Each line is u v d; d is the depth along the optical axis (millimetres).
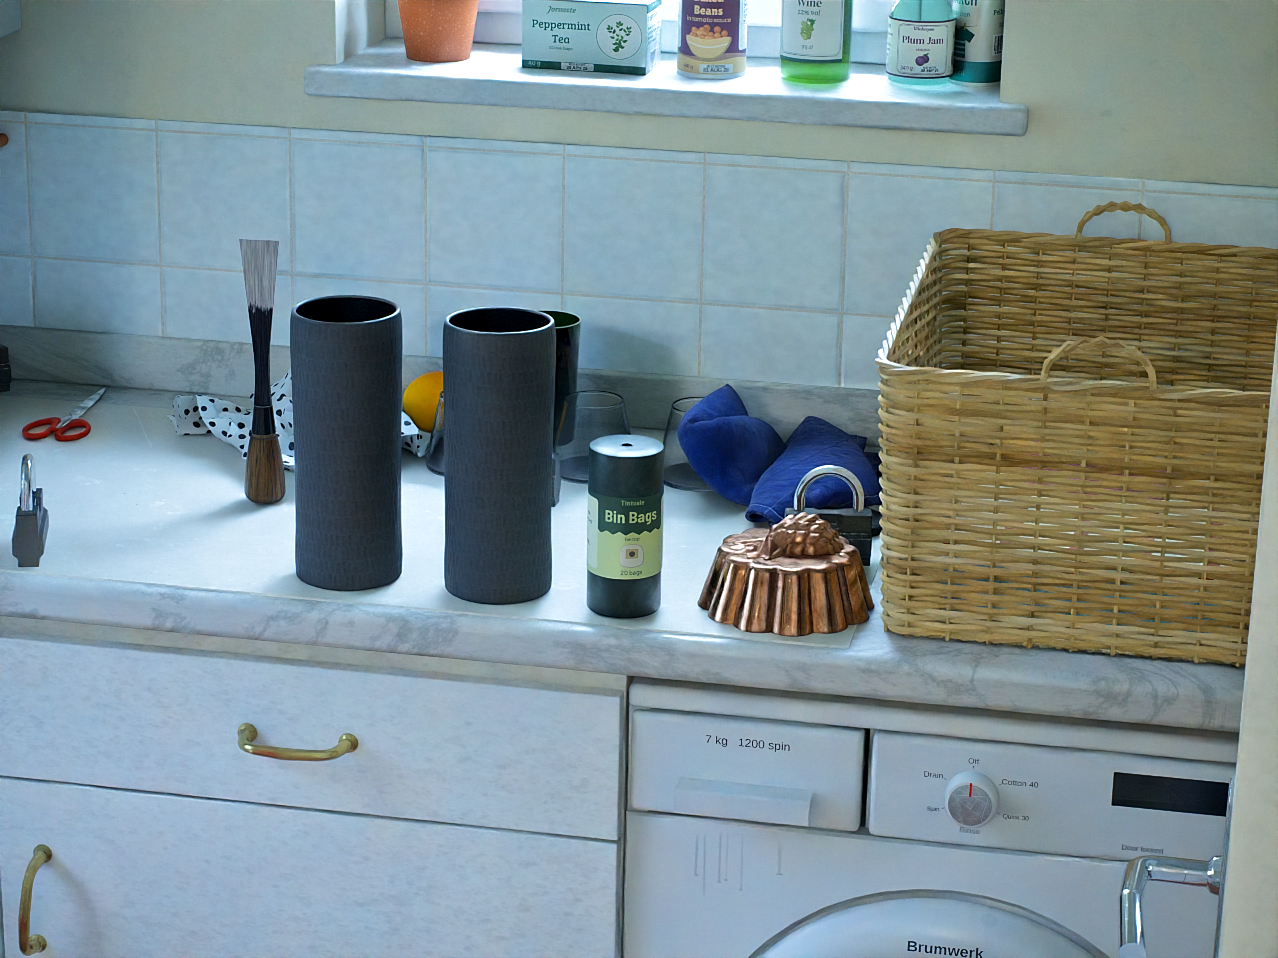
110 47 3081
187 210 3112
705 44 2992
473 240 3058
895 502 2459
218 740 2632
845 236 2977
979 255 2907
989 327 2926
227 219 3106
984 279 2914
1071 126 2904
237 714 2620
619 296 3045
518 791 2587
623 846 2606
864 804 2623
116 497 2813
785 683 2477
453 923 2641
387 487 2564
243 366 3141
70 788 2678
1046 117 2907
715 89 2947
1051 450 2414
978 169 2930
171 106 3088
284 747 2620
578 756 2565
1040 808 2502
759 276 3008
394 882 2640
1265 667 834
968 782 2487
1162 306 2887
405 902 2644
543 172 3020
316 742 2612
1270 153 2873
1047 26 2879
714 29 2987
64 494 2819
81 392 3160
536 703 2557
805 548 2530
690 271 3021
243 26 3045
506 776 2585
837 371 3022
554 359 2520
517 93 2982
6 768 2685
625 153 2996
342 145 3055
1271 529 822
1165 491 2402
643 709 2557
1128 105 2887
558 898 2612
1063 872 2520
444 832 2614
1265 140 2870
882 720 2508
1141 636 2454
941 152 2939
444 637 2527
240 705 2616
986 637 2481
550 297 3060
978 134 2925
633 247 3025
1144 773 2473
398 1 3064
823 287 2998
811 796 2528
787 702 2522
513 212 3040
